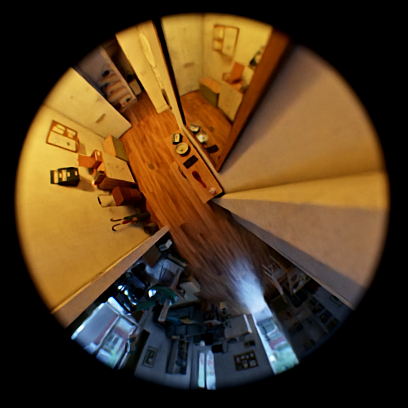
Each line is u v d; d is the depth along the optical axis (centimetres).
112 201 117.4
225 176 55.2
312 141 6.9
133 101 157.2
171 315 160.0
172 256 169.2
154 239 121.2
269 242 65.8
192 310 164.0
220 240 182.4
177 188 177.2
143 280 192.0
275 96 7.1
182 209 179.4
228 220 179.9
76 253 37.4
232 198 37.9
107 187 110.8
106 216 95.1
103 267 56.8
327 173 6.8
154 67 53.5
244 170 31.6
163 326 145.0
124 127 153.9
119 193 111.8
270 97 7.8
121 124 140.8
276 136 12.4
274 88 6.1
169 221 180.9
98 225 77.0
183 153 72.9
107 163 101.4
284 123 9.3
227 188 66.5
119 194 111.8
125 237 110.6
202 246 183.4
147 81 79.6
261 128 14.2
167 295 89.9
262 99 9.2
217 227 180.9
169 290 94.3
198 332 119.5
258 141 17.4
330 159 5.6
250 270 187.0
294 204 9.1
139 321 119.5
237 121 16.5
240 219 127.8
